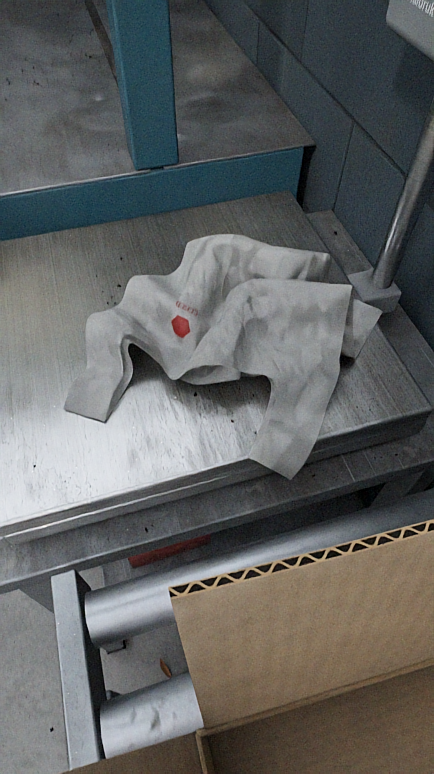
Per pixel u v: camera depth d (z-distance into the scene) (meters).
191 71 1.066
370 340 0.621
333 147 0.859
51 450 0.531
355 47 0.730
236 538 0.996
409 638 0.202
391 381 0.583
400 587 0.158
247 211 0.777
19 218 0.846
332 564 0.133
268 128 0.925
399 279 0.760
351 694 0.396
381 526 0.481
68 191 0.833
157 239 0.737
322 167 0.915
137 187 0.863
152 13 0.665
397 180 0.707
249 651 0.163
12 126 0.931
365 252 0.838
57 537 0.556
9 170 0.844
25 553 0.546
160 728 0.388
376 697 0.395
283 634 0.160
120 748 0.382
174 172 0.861
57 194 0.831
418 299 0.725
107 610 0.437
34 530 0.511
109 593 0.449
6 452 0.530
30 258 0.713
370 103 0.726
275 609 0.144
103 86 1.026
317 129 0.900
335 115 0.828
